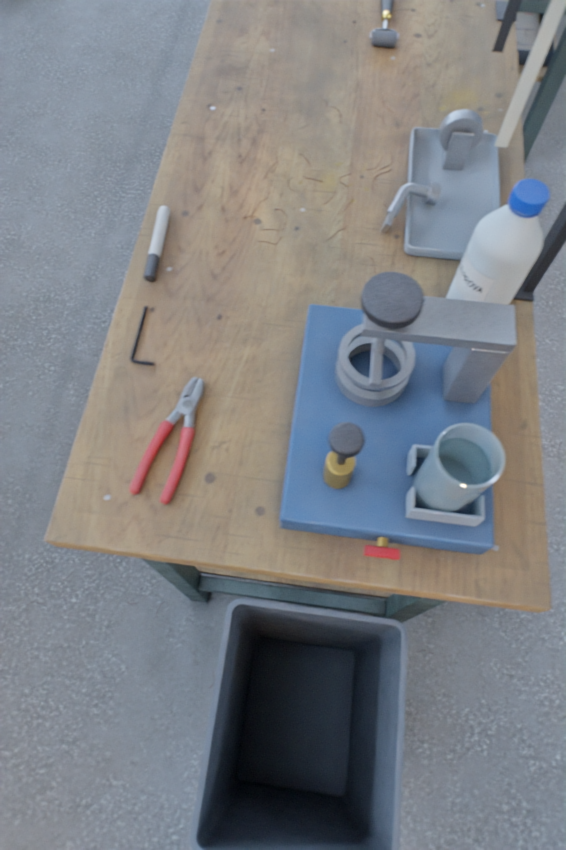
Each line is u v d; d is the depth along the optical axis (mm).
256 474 712
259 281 837
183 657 1409
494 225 650
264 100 1003
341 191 911
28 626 1443
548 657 1401
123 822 1268
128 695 1374
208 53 1059
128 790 1293
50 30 2466
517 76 1024
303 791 1281
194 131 971
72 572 1498
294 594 1282
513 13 949
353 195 907
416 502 643
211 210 896
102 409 752
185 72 2341
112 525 686
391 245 863
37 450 1644
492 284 694
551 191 2047
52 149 2160
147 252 862
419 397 699
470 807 1274
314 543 675
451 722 1344
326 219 886
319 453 669
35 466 1623
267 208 897
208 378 770
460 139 871
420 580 656
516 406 748
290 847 902
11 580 1491
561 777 1296
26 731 1344
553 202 2025
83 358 1772
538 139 2159
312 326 744
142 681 1387
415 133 950
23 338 1805
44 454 1639
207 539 678
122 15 2506
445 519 622
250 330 801
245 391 761
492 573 658
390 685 992
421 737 1332
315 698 1364
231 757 1172
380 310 558
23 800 1287
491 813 1269
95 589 1479
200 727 1344
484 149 943
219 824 965
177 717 1354
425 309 591
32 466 1623
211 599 1466
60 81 2324
